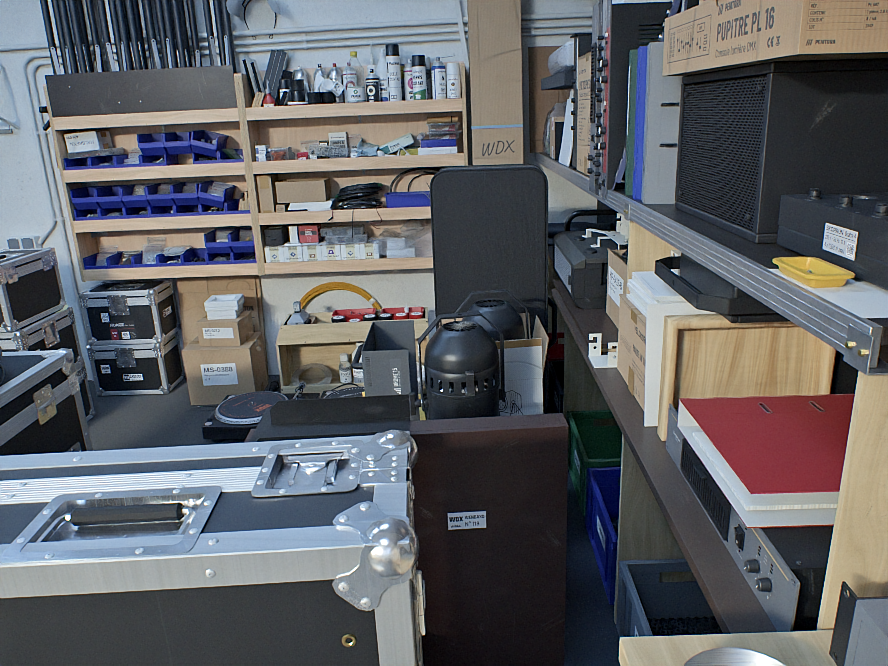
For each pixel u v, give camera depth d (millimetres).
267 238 3331
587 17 3156
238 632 574
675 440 1155
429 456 1199
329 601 569
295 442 734
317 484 661
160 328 3393
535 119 3266
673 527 995
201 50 3222
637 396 1406
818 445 918
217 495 633
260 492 636
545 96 3242
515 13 3012
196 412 3266
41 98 3297
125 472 687
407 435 730
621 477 1694
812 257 810
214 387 3320
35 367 1774
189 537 570
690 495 1063
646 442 1237
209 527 588
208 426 2903
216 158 3235
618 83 1621
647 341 1266
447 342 1733
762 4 863
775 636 700
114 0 3056
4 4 3167
